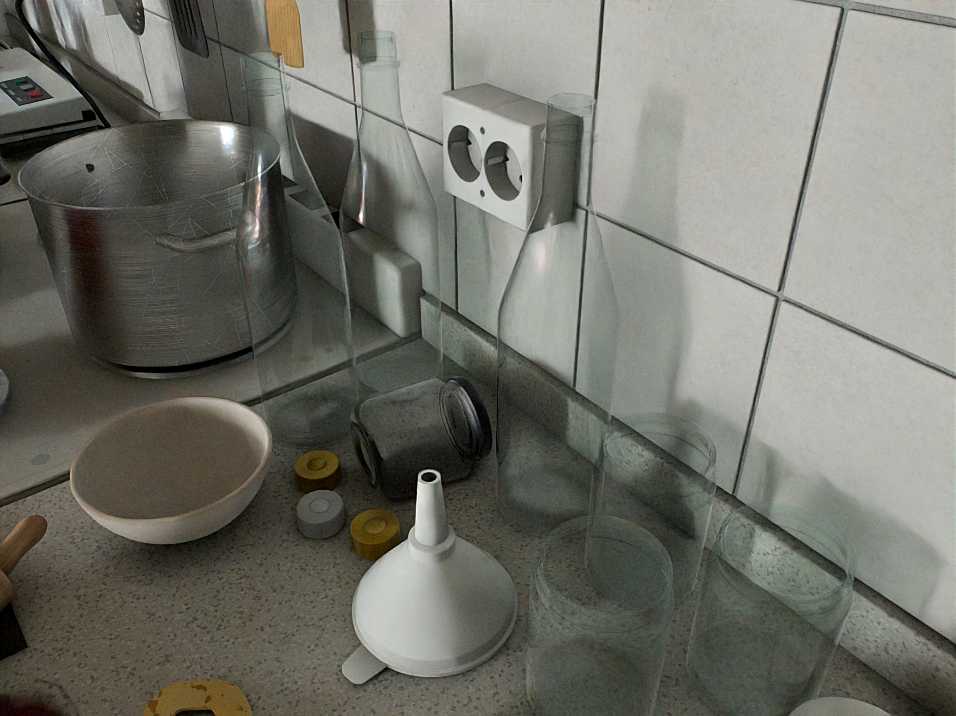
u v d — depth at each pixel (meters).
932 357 0.396
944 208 0.367
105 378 0.733
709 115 0.449
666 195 0.493
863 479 0.452
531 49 0.542
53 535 0.575
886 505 0.446
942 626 0.444
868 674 0.481
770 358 0.474
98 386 0.723
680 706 0.465
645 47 0.468
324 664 0.488
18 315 0.825
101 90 1.393
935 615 0.445
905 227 0.384
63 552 0.562
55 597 0.530
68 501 0.603
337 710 0.463
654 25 0.458
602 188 0.534
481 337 0.704
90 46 1.383
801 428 0.473
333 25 0.732
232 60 0.935
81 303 0.700
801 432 0.474
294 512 0.593
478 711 0.462
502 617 0.499
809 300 0.440
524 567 0.550
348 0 0.698
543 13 0.522
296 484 0.618
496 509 0.595
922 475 0.422
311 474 0.603
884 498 0.445
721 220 0.467
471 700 0.468
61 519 0.588
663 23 0.452
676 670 0.484
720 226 0.469
